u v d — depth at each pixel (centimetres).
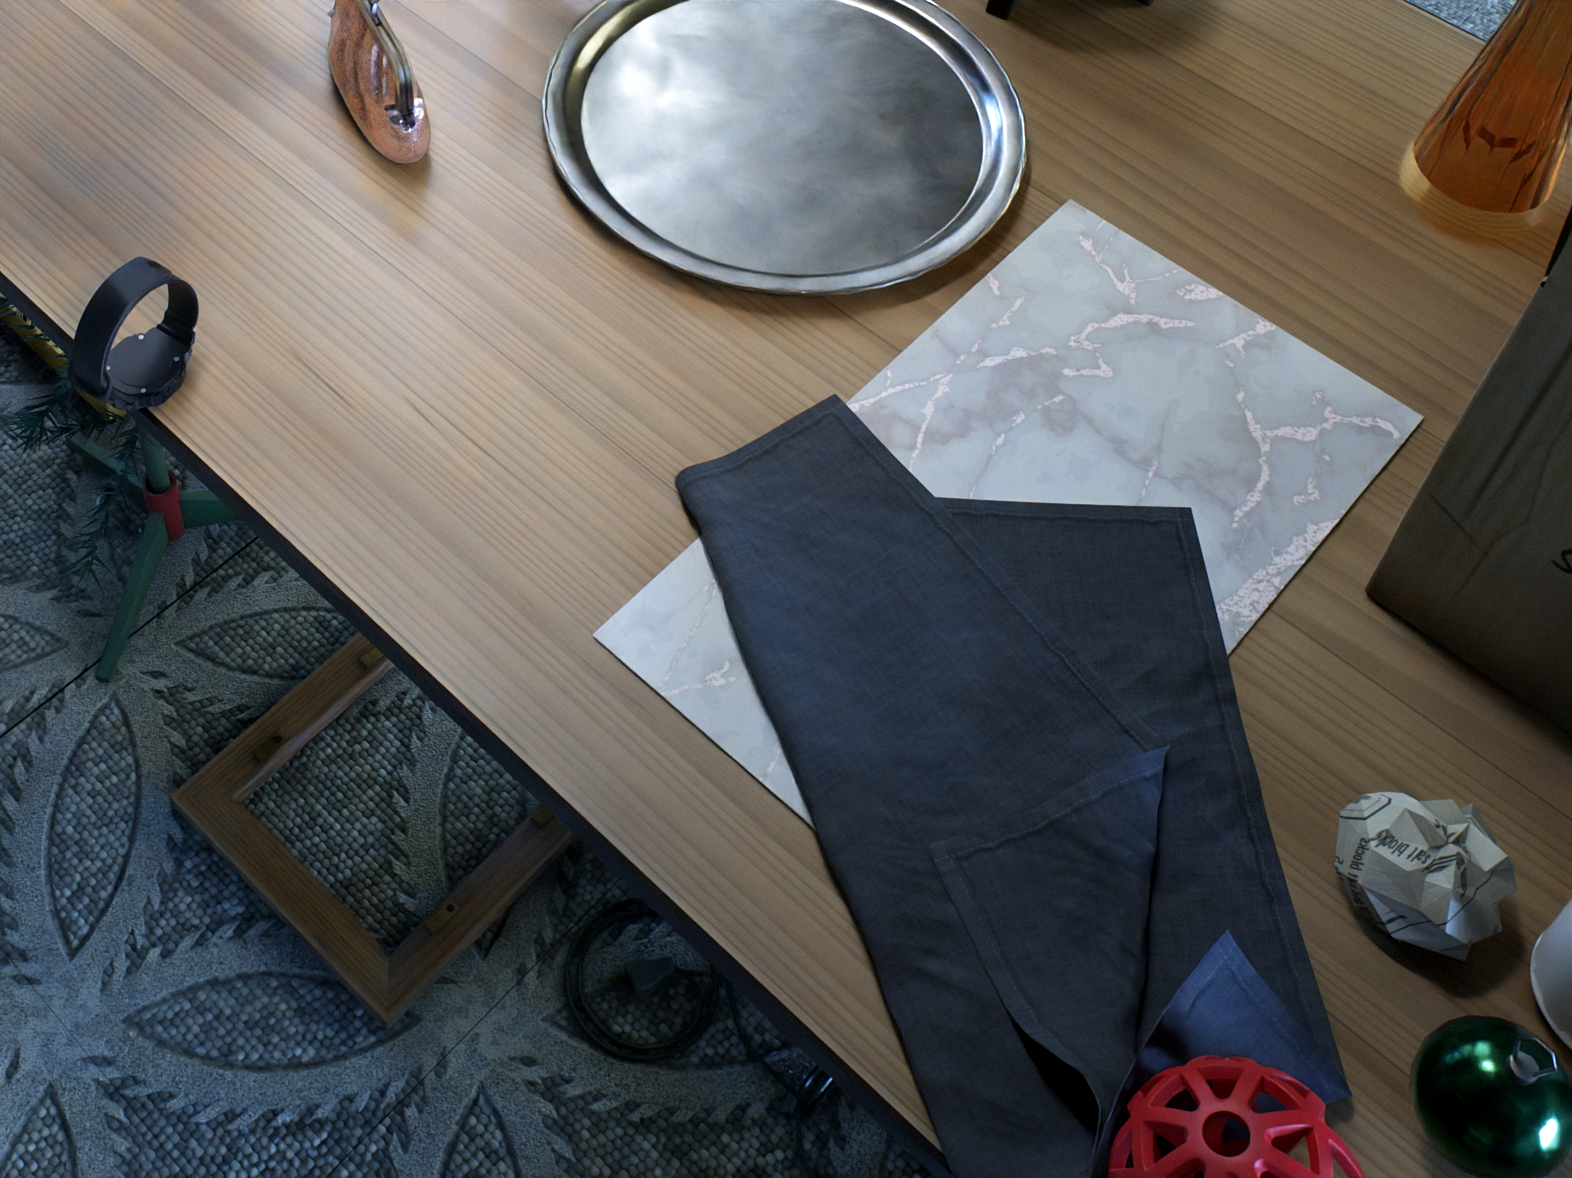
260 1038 149.4
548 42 119.8
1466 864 78.7
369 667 169.2
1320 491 96.7
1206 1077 70.6
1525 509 82.9
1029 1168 74.1
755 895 82.3
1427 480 86.2
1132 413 100.0
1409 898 79.3
